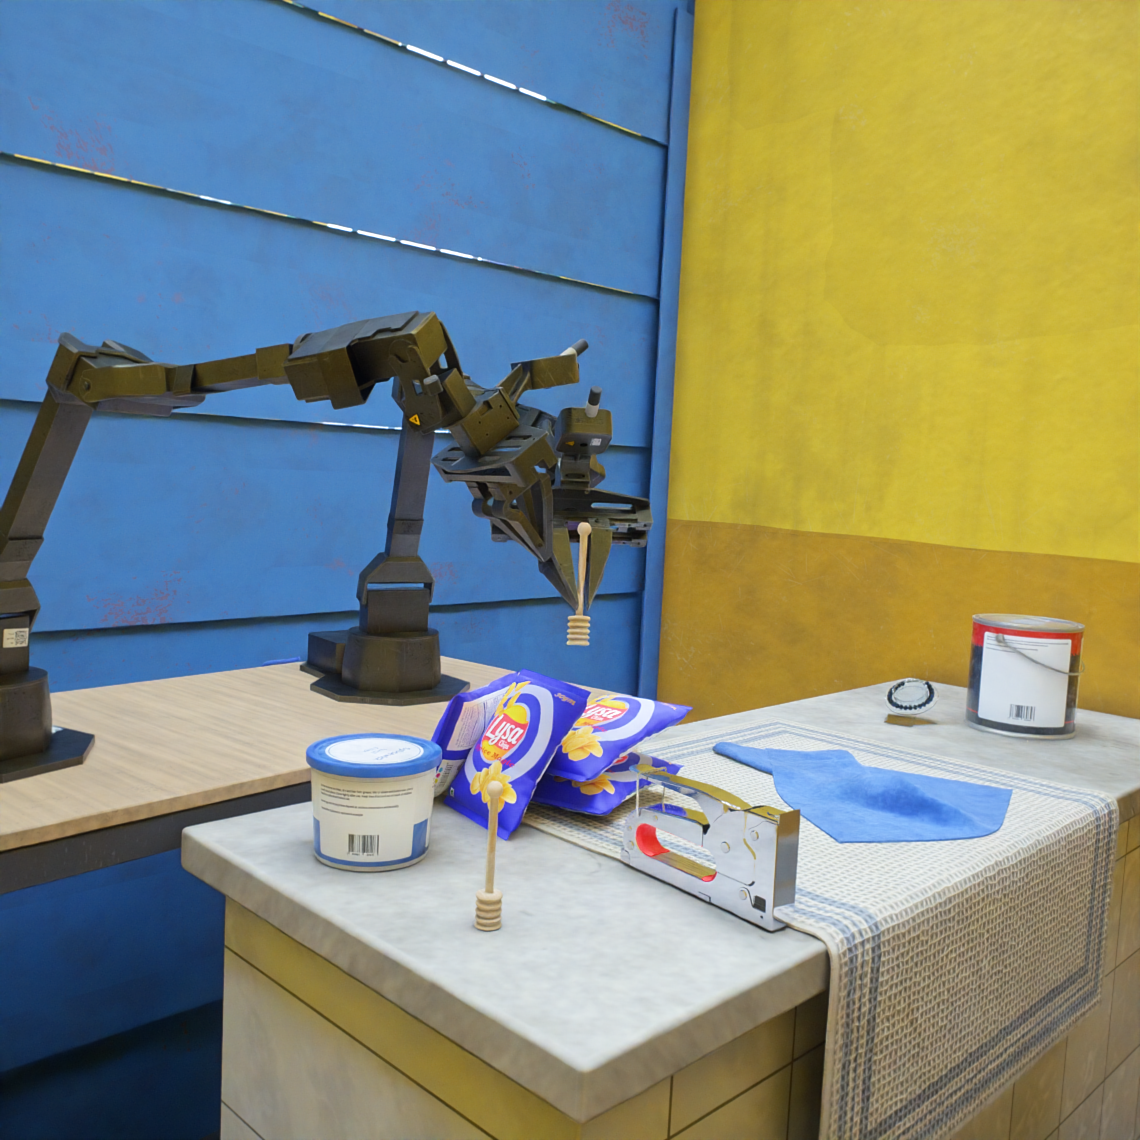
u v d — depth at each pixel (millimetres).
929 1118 946
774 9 2120
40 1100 1581
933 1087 946
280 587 1747
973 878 971
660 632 2372
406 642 1438
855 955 826
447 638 2012
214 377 920
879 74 1965
